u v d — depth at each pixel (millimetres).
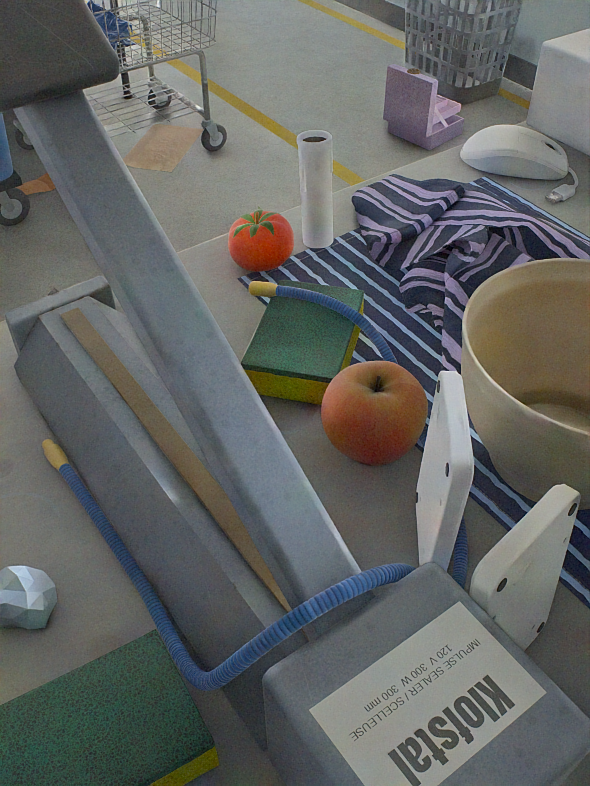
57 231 2299
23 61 340
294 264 664
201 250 680
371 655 302
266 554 328
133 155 2631
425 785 266
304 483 332
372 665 298
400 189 726
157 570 423
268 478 328
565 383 529
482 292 471
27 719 353
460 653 302
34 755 341
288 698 290
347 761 272
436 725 281
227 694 379
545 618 411
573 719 283
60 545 460
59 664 405
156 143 2688
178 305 342
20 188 2446
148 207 354
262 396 550
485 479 496
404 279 619
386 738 278
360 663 299
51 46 348
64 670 403
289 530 323
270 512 323
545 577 368
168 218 2348
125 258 341
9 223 2302
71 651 411
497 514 476
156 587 422
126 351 511
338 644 305
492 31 2741
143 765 339
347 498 486
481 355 502
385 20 3576
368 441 460
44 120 352
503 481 495
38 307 544
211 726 383
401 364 574
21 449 514
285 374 528
